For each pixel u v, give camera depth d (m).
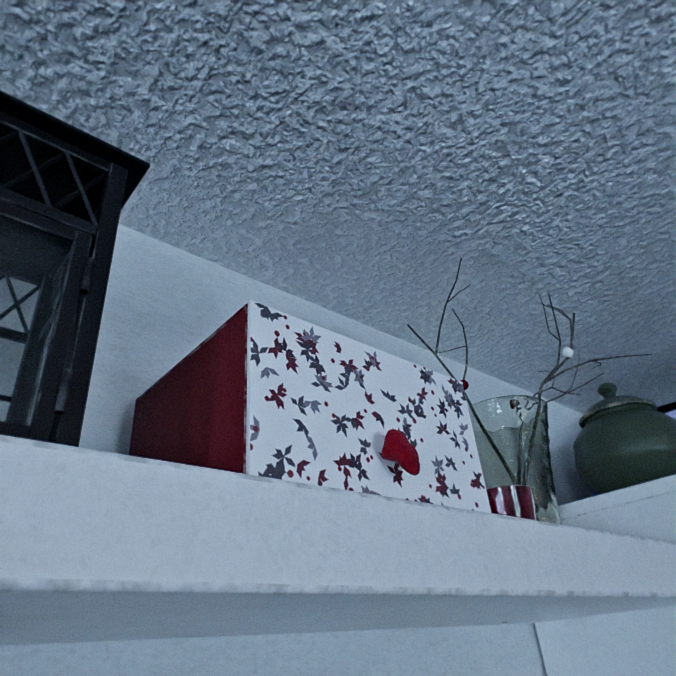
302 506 0.256
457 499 0.394
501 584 0.327
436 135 0.520
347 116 0.494
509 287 0.747
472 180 0.573
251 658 0.471
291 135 0.507
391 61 0.452
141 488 0.210
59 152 0.327
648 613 0.641
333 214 0.600
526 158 0.553
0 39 0.412
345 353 0.384
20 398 0.378
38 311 0.414
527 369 0.972
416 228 0.630
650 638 0.633
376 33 0.431
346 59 0.447
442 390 0.446
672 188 0.606
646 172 0.582
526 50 0.453
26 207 0.292
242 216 0.592
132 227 0.593
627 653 0.646
